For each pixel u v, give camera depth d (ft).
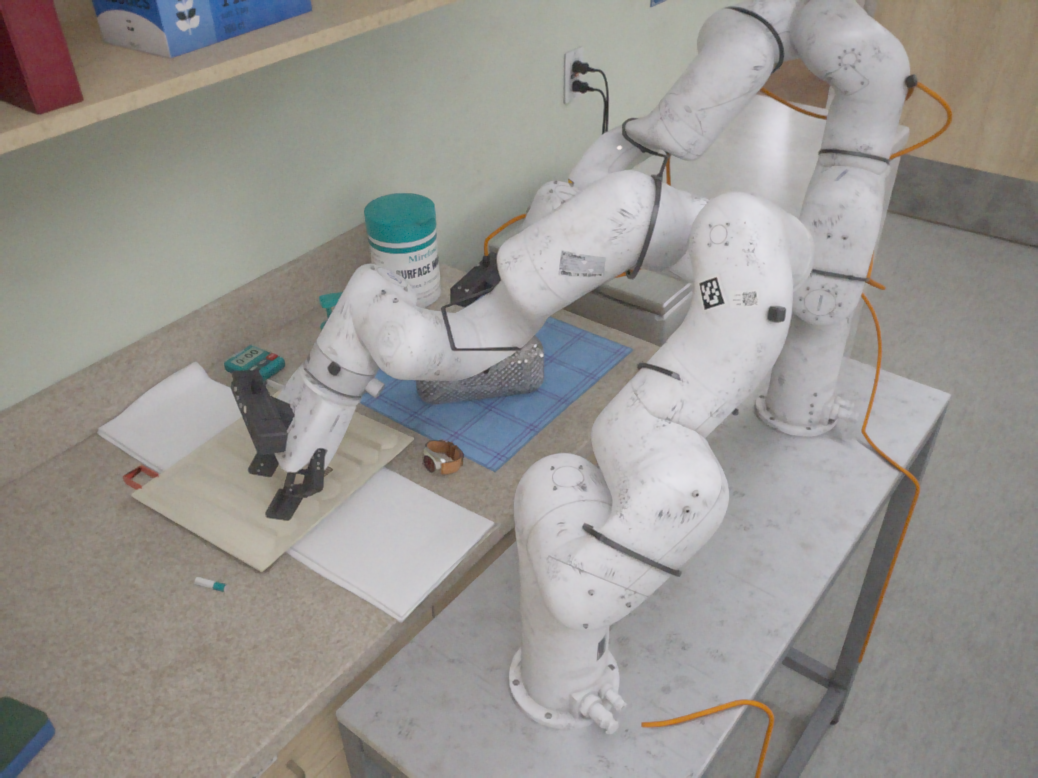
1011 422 9.055
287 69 4.684
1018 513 8.051
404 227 4.973
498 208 6.614
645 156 8.128
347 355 3.169
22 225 3.880
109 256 4.258
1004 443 8.804
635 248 2.652
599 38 6.867
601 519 2.622
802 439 4.452
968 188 11.981
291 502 3.365
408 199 5.187
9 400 4.119
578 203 2.684
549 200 3.785
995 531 7.883
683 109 3.605
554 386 4.708
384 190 5.586
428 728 3.231
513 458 4.268
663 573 2.527
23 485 4.181
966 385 9.552
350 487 4.022
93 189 4.076
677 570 2.603
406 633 3.789
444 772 3.097
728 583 3.736
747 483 4.209
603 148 3.987
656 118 3.691
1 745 3.013
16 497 4.118
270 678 3.324
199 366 4.764
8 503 4.088
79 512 4.033
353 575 3.664
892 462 4.281
